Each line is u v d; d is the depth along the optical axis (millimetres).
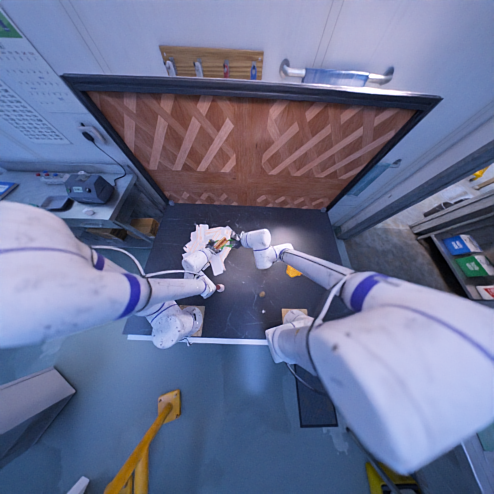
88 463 1013
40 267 158
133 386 1214
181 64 574
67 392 1134
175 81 498
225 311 882
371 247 1914
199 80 497
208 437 1097
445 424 92
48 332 152
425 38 501
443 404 95
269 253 656
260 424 1140
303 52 545
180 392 1210
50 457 1017
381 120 613
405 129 616
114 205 974
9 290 132
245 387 1240
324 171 885
